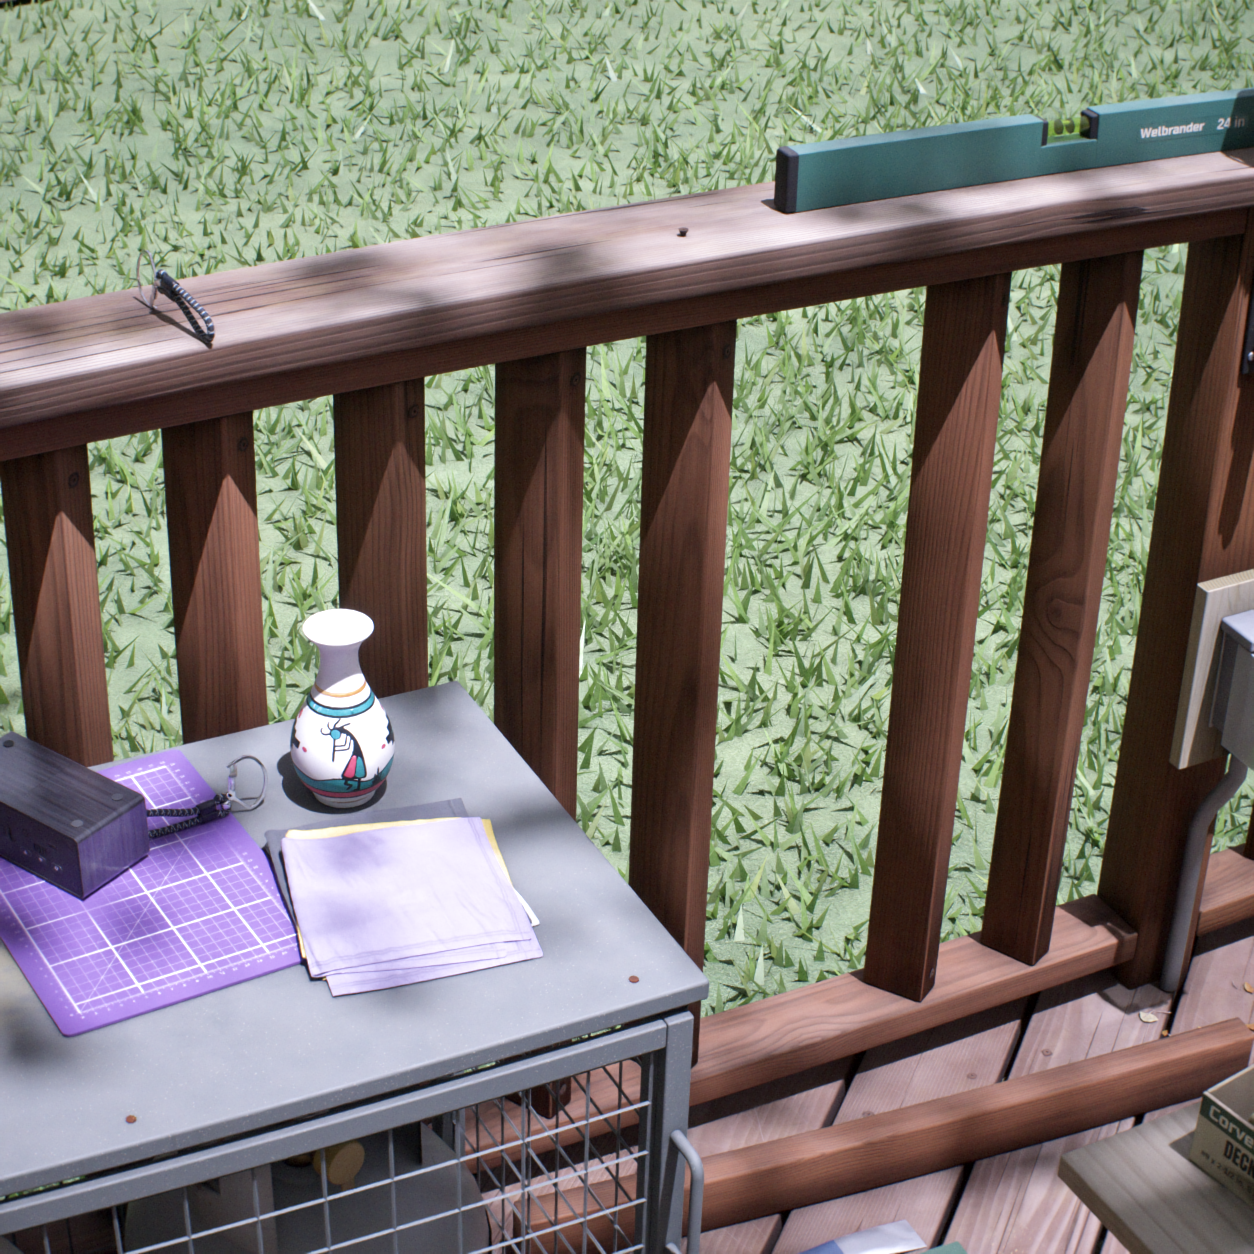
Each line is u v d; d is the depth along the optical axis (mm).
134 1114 1694
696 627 2372
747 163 6924
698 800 2474
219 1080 1729
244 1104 1709
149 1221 2049
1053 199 2291
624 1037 1826
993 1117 2637
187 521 2112
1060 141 2341
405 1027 1787
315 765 1981
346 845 1937
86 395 1938
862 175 2249
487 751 2093
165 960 1837
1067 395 2502
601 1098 2617
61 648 2079
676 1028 1845
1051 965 2830
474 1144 2550
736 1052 2687
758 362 5771
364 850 1936
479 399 5516
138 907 1890
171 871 1931
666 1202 1933
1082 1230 2571
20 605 2089
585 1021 1805
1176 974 2902
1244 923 3033
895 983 2769
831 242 2194
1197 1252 1460
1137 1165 1528
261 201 6564
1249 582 2617
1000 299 2358
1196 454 2603
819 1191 2595
